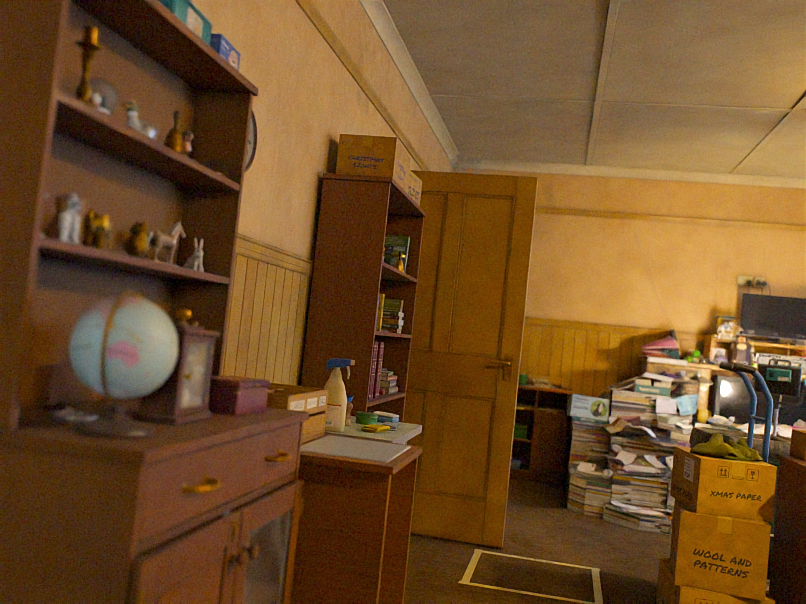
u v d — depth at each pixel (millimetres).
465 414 4419
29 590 1339
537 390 6658
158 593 1388
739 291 6803
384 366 4286
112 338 1384
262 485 1891
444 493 4409
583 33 4165
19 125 1401
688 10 3767
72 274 1772
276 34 2884
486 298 4436
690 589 2864
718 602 2849
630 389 6914
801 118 5168
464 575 3766
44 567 1337
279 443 1980
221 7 2434
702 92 4872
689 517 2897
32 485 1351
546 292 7119
